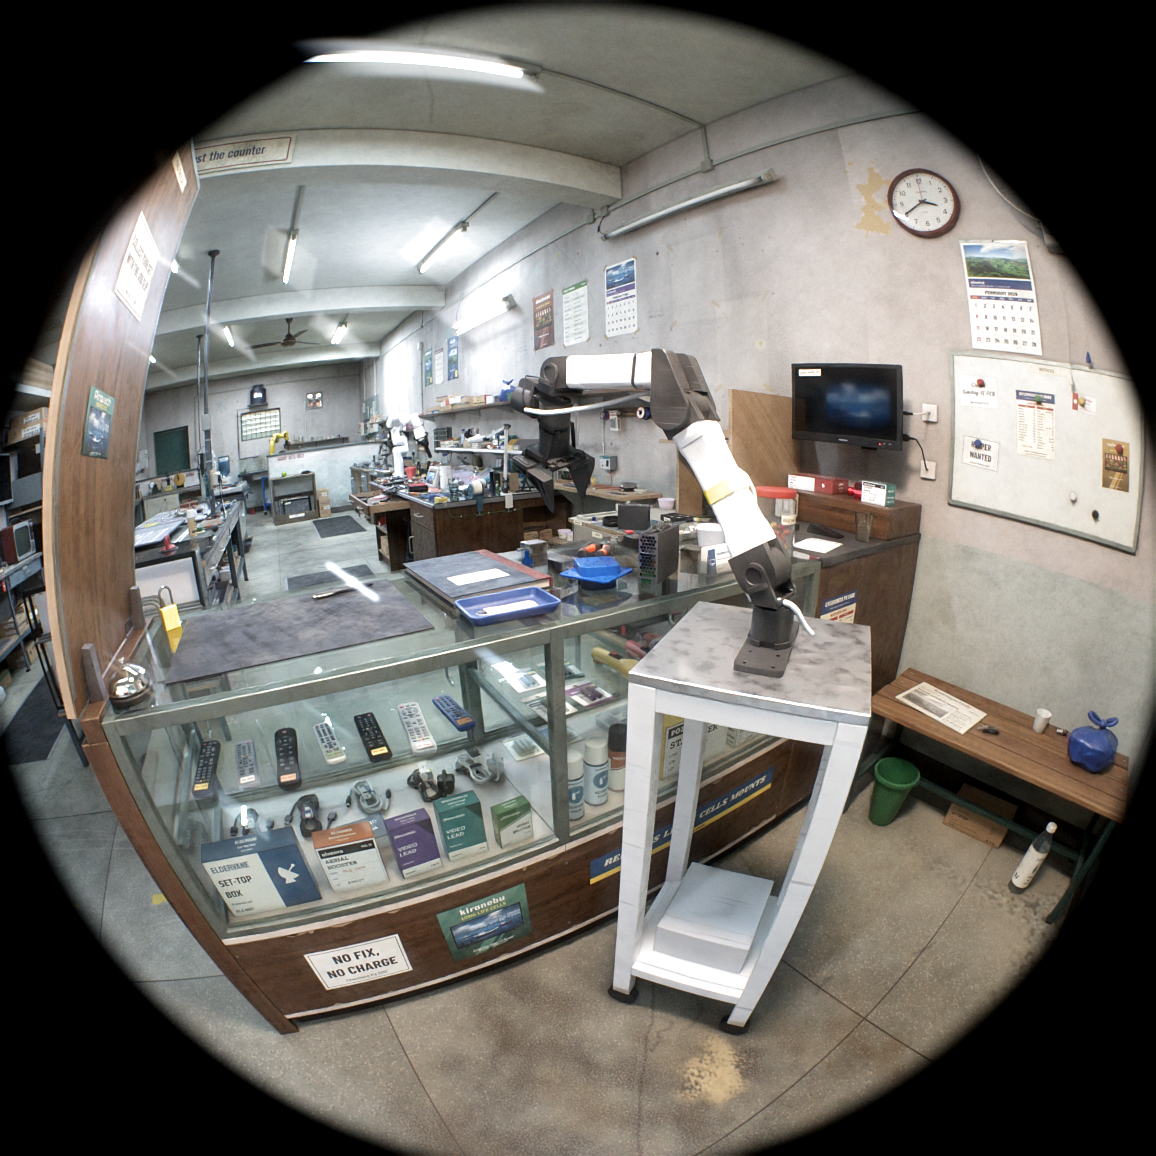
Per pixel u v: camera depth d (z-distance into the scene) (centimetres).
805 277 171.7
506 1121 63.5
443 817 92.4
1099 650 100.3
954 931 95.1
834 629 81.0
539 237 328.7
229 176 142.3
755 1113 60.8
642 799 74.8
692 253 218.2
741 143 169.0
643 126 187.9
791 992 92.8
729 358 218.5
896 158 114.5
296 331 600.3
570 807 107.9
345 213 267.2
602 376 81.4
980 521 136.8
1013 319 105.2
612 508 319.3
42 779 135.3
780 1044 78.3
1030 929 82.6
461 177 207.5
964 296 118.3
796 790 151.8
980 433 128.7
